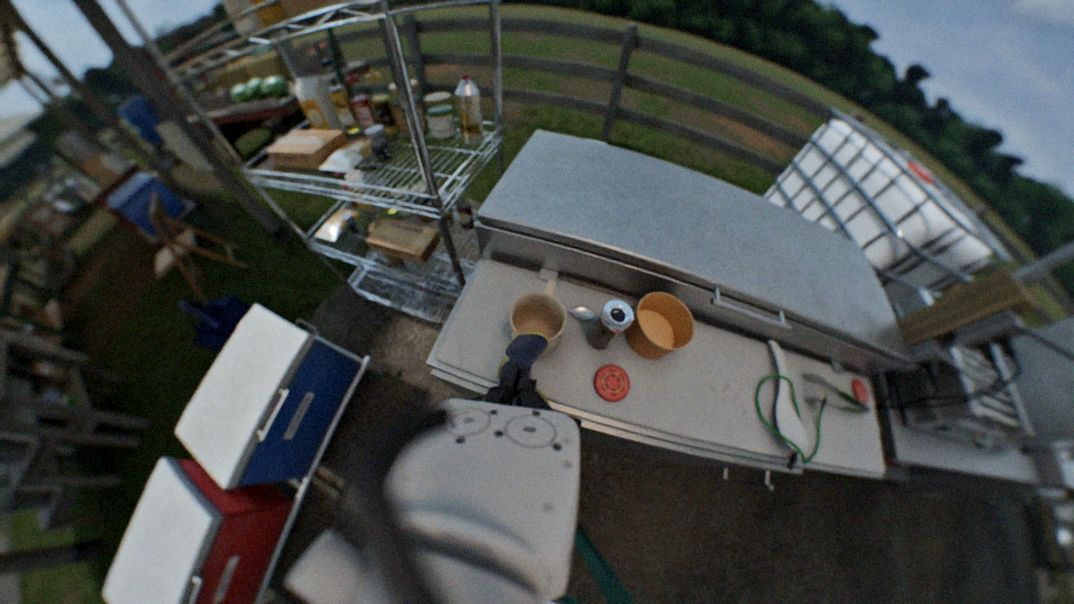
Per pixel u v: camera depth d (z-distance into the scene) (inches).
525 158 22.57
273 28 9.00
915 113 1323.67
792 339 17.64
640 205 19.77
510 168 21.59
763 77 59.34
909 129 1404.58
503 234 19.45
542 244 19.04
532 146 23.86
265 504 24.95
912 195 26.21
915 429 14.82
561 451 4.85
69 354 33.00
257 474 23.20
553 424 5.75
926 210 23.96
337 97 24.04
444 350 17.76
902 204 27.92
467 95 21.41
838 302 15.89
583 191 20.24
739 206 21.18
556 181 20.79
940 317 11.76
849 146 38.34
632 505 39.29
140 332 48.09
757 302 16.06
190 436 20.56
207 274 61.31
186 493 17.08
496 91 22.89
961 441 13.03
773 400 16.18
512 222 18.21
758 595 28.33
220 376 25.23
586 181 21.03
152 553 12.23
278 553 25.56
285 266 63.67
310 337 30.12
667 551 34.66
